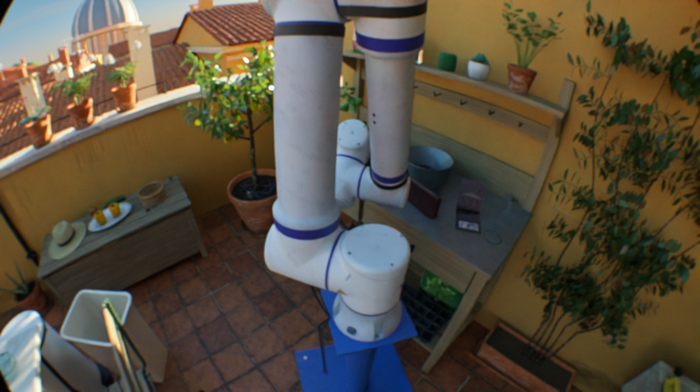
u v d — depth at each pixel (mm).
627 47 507
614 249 696
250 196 1917
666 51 442
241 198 1933
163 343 1263
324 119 507
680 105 466
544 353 1091
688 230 534
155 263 1580
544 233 1059
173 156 1867
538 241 1093
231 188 2008
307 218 597
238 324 1469
